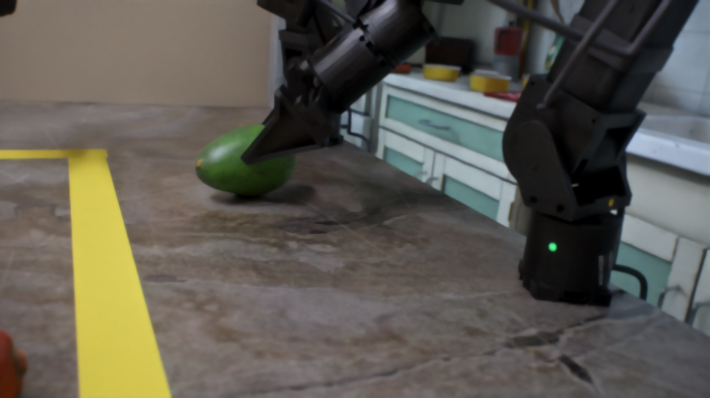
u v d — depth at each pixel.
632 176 1.153
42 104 0.948
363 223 0.540
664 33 0.365
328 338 0.342
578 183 0.425
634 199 1.151
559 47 1.803
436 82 1.699
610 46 0.347
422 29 0.514
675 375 0.339
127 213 0.509
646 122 1.352
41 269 0.393
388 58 0.561
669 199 1.083
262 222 0.518
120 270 0.402
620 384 0.324
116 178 0.603
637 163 1.142
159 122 0.896
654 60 0.371
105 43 0.980
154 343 0.320
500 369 0.328
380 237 0.510
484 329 0.370
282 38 0.806
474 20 2.305
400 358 0.329
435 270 0.452
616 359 0.350
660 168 1.098
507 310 0.398
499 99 1.425
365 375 0.310
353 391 0.296
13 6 0.594
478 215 0.596
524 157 0.406
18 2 0.914
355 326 0.359
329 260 0.451
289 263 0.439
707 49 1.540
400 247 0.491
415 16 0.507
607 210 0.414
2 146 0.680
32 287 0.368
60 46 0.954
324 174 0.694
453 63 2.211
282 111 0.517
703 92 1.554
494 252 0.500
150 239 0.458
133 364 0.300
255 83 1.102
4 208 0.493
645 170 1.126
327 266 0.440
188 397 0.280
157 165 0.664
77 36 0.960
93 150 0.700
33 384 0.278
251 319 0.355
